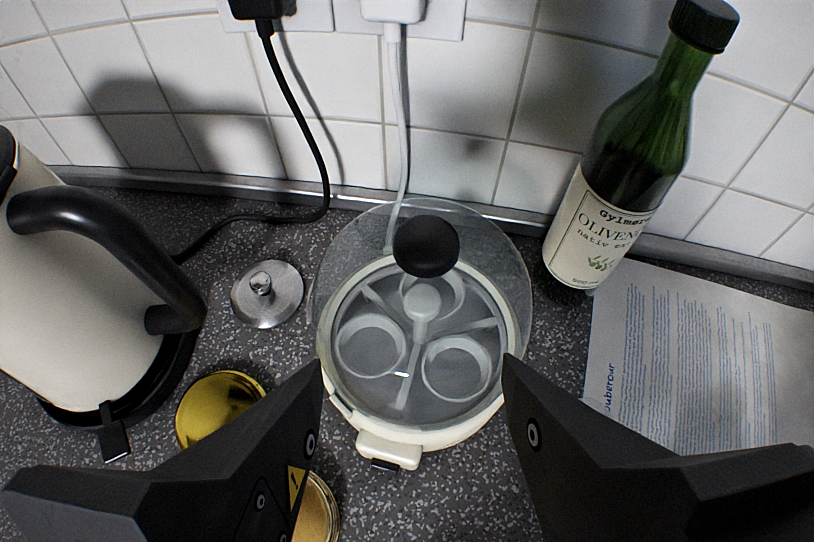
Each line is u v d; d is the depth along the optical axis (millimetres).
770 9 183
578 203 282
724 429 324
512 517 300
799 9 175
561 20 236
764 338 364
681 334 367
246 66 305
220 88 327
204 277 393
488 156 355
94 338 258
